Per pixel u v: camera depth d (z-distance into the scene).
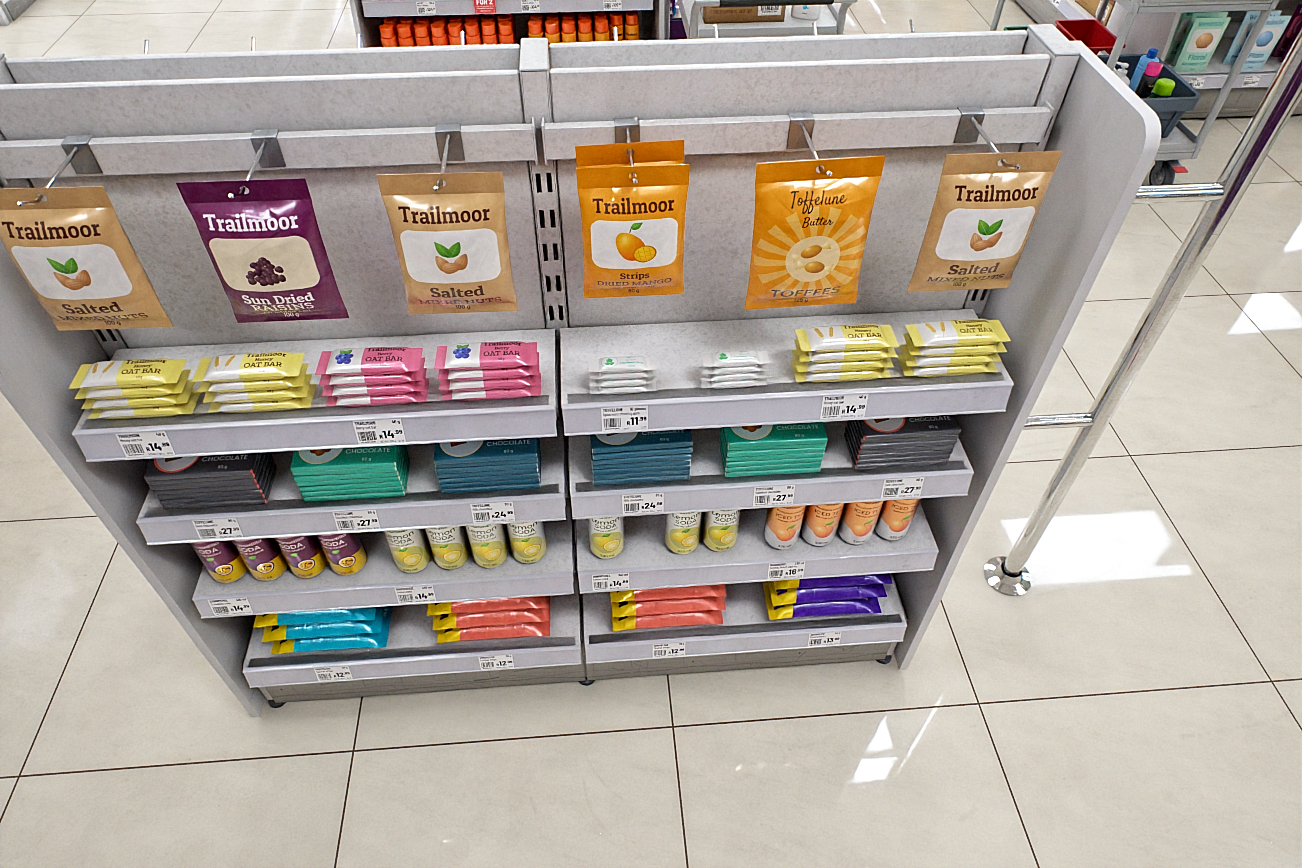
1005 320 1.161
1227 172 1.126
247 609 1.335
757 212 0.927
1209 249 1.200
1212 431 2.146
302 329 1.147
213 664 1.440
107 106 0.907
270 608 1.339
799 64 0.937
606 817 1.495
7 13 3.841
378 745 1.581
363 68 0.966
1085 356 2.338
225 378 1.015
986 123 0.982
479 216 0.894
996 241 0.962
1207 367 2.310
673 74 0.932
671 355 1.140
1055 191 1.021
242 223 0.876
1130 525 1.941
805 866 1.442
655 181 0.895
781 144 0.981
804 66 0.937
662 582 1.375
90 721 1.609
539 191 1.109
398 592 1.339
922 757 1.571
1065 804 1.515
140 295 0.933
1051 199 1.030
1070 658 1.711
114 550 1.877
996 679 1.679
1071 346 2.367
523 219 1.050
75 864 1.437
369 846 1.460
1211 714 1.632
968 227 0.945
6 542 1.890
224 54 0.945
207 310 1.112
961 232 0.949
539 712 1.627
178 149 0.927
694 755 1.571
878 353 1.072
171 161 0.936
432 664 1.506
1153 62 2.708
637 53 0.978
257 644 1.513
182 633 1.738
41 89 0.889
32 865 1.436
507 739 1.590
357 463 1.144
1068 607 1.792
